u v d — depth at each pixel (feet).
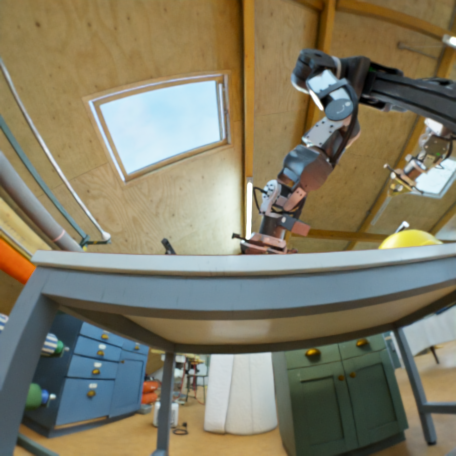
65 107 2.632
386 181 9.282
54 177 3.228
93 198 4.177
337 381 2.459
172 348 2.386
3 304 3.425
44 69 1.960
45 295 0.614
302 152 1.142
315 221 12.764
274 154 7.855
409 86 0.747
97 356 3.356
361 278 0.699
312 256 0.747
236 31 3.622
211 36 3.421
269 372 4.751
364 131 7.551
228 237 9.502
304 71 1.176
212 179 6.542
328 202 11.313
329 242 14.270
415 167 1.383
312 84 1.114
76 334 2.990
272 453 2.291
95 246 4.956
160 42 2.941
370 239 11.532
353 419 1.962
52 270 0.683
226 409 3.795
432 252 0.745
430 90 0.621
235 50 3.996
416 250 0.758
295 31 4.433
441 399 2.262
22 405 0.347
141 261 0.714
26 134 2.372
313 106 6.725
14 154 2.377
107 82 2.875
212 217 7.789
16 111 2.020
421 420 1.459
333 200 11.122
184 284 0.686
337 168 9.419
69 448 1.496
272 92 5.670
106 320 1.067
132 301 0.623
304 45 4.994
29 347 0.477
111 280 0.677
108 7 1.915
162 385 2.079
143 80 3.300
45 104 2.337
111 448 1.946
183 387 8.822
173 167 5.261
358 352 2.750
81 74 2.459
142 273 0.710
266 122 6.415
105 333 3.840
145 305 0.617
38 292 0.593
